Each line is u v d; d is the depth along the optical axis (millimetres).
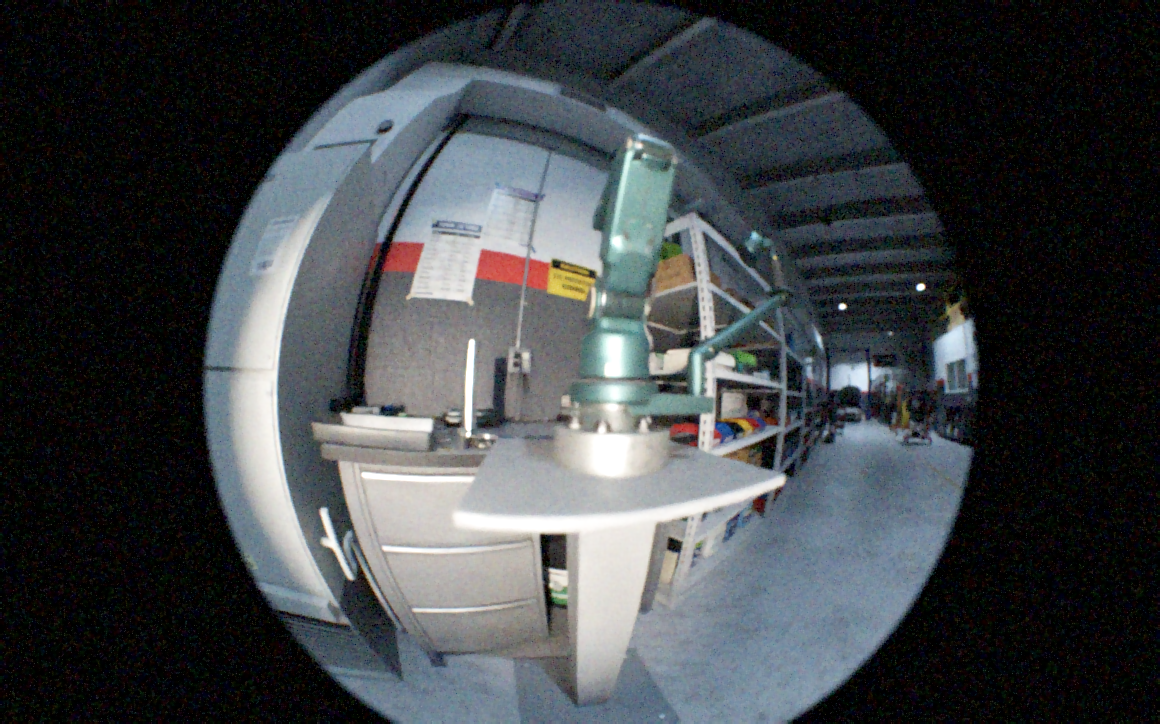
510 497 200
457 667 349
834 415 5881
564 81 1221
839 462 2572
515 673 408
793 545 1117
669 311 1329
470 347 655
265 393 144
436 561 441
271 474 134
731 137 2435
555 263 1305
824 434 5299
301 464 252
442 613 394
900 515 537
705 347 342
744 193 3726
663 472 291
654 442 290
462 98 582
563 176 1312
